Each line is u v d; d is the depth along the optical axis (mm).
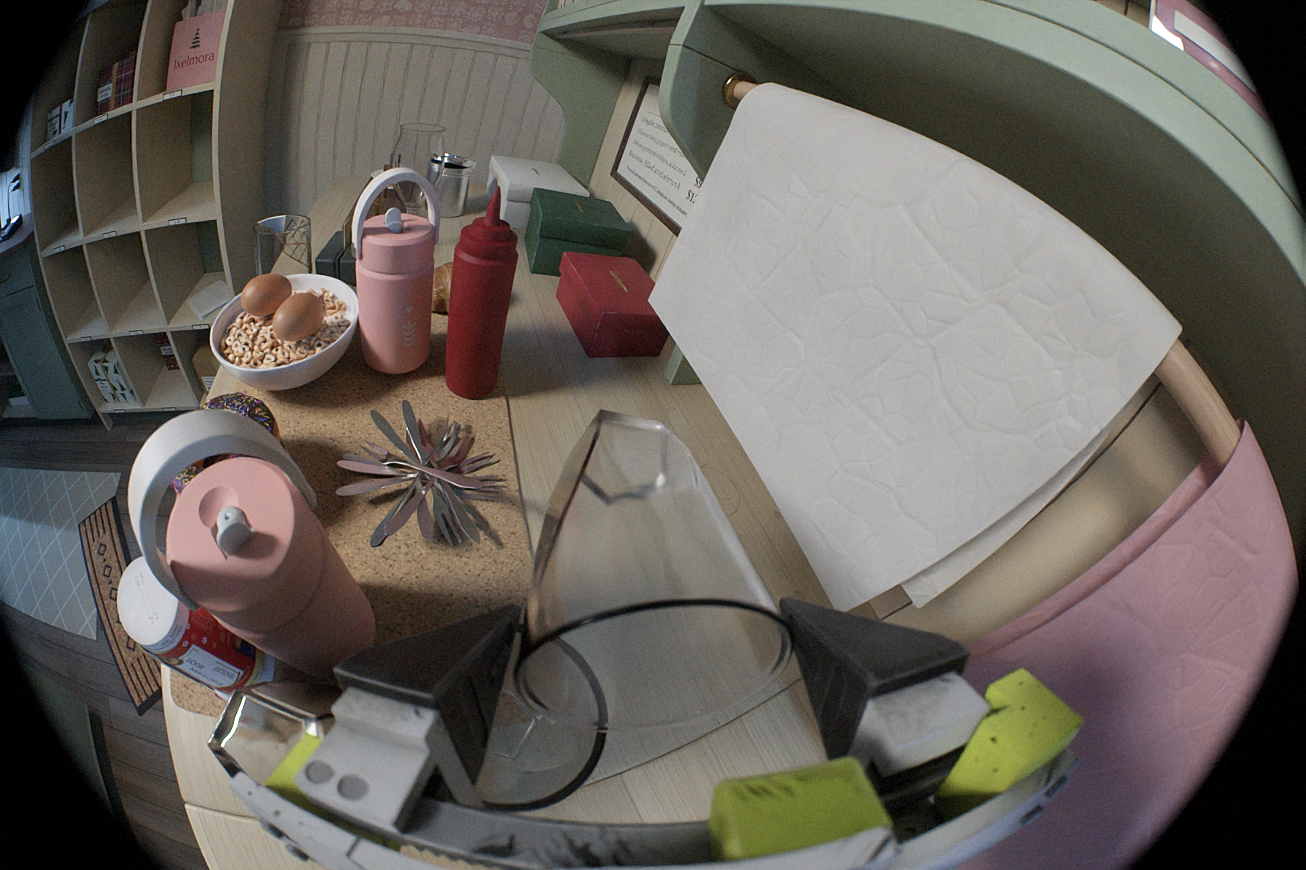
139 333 602
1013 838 59
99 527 440
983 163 231
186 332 784
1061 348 110
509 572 283
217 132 467
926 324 166
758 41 245
